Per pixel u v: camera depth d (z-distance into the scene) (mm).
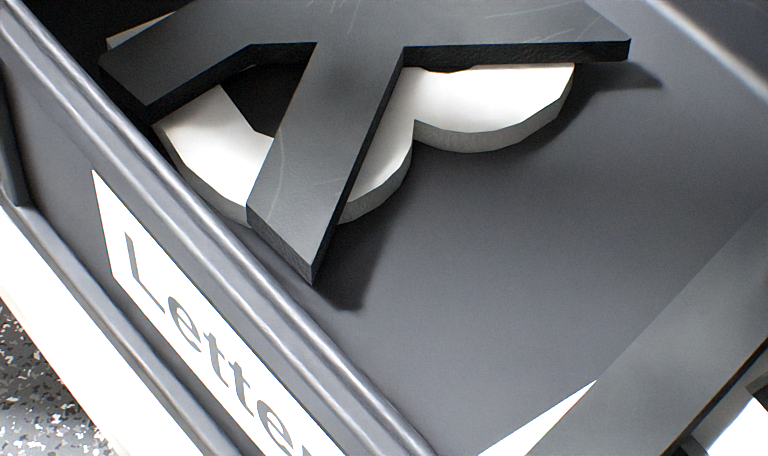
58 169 455
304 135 501
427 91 526
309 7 534
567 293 491
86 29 555
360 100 510
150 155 383
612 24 532
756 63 542
